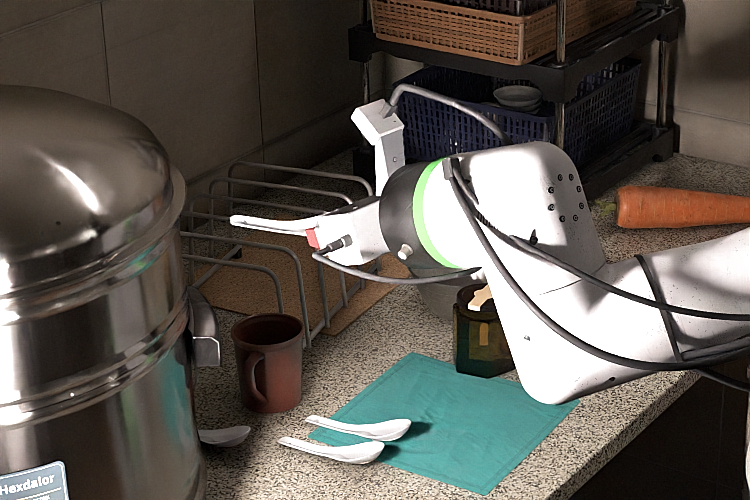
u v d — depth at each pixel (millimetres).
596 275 1460
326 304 2081
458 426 1894
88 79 2174
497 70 2317
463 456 1837
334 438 1879
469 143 2433
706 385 2611
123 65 2222
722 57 2521
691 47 2546
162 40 2272
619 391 1956
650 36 2440
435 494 1772
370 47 2435
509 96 2653
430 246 1517
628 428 1892
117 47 2205
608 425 1888
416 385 1982
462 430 1886
